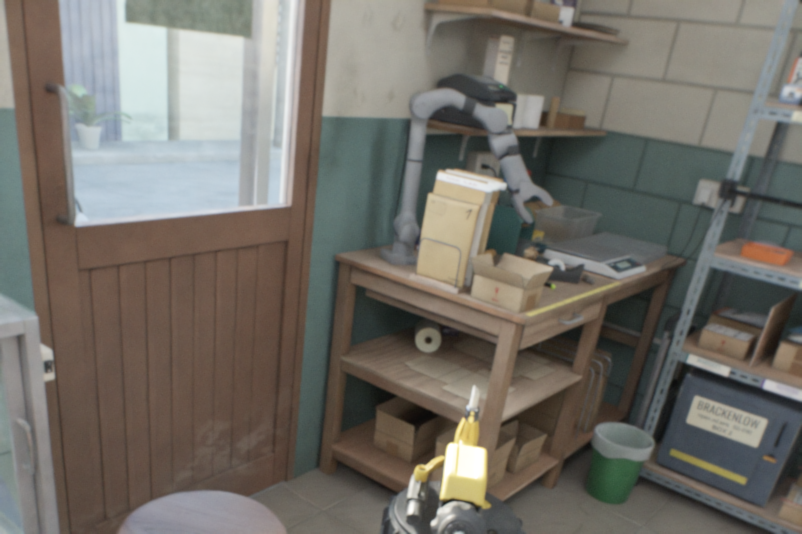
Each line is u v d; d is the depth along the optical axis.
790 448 2.507
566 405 2.626
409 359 2.501
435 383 2.345
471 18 2.390
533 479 2.582
